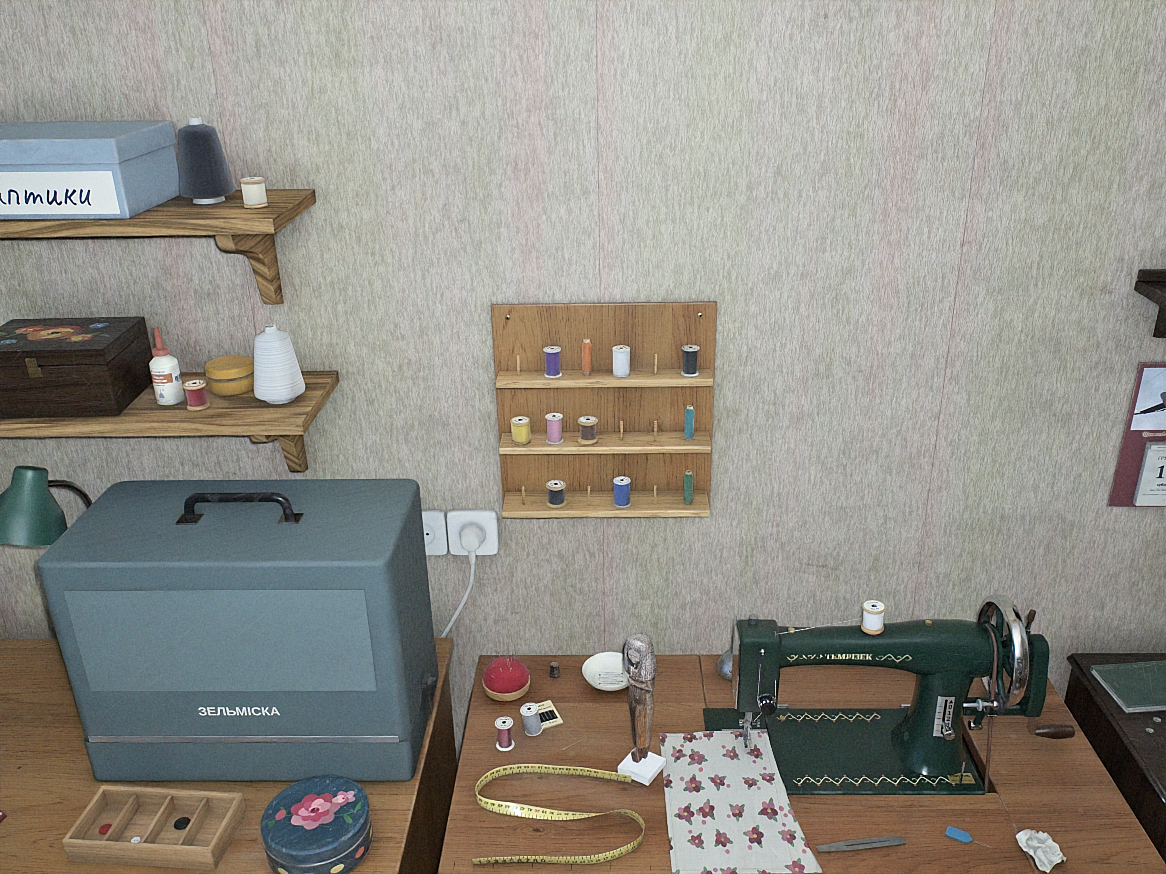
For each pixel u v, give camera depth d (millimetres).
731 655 1618
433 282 1511
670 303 1509
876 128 1407
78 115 1422
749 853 1297
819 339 1536
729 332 1534
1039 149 1414
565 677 1632
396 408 1597
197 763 1416
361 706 1368
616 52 1373
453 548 1691
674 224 1468
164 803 1357
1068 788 1391
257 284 1475
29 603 1765
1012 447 1604
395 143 1429
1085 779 1406
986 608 1429
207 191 1350
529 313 1520
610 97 1397
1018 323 1519
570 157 1432
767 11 1348
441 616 1759
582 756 1466
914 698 1432
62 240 1496
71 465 1651
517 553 1703
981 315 1515
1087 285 1493
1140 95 1382
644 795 1394
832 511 1658
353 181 1452
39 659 1702
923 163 1425
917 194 1443
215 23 1368
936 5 1341
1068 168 1424
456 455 1629
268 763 1413
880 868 1273
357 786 1339
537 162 1436
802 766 1433
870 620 1362
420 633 1480
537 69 1384
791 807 1367
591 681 1608
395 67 1387
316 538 1333
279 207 1338
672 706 1562
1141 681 1639
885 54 1367
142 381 1500
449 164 1439
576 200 1457
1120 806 1359
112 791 1378
